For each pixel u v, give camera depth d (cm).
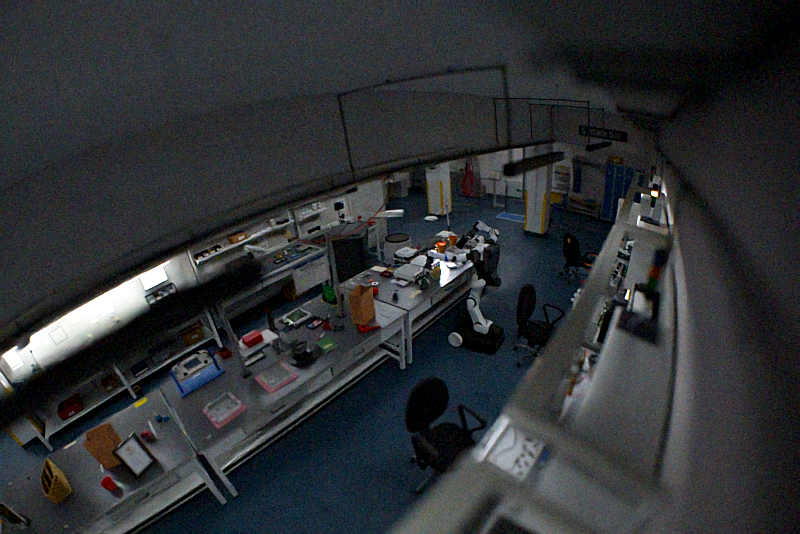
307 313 384.0
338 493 290.3
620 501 61.4
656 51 15.4
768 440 8.2
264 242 585.7
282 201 229.5
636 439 72.5
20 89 40.4
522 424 81.2
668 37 11.2
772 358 12.6
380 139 256.6
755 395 11.1
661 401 77.5
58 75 44.4
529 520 98.3
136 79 70.2
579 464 75.4
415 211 955.1
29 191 131.6
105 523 226.5
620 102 70.0
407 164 287.4
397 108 252.3
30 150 86.8
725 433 19.1
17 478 264.3
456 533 160.6
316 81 153.3
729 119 23.4
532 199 612.2
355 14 58.3
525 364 356.5
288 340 346.8
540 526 94.2
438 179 795.3
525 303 331.1
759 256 17.0
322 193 237.4
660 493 46.7
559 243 603.8
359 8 54.2
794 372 9.0
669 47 13.0
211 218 201.5
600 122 389.8
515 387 333.8
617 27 13.9
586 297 113.7
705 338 35.4
